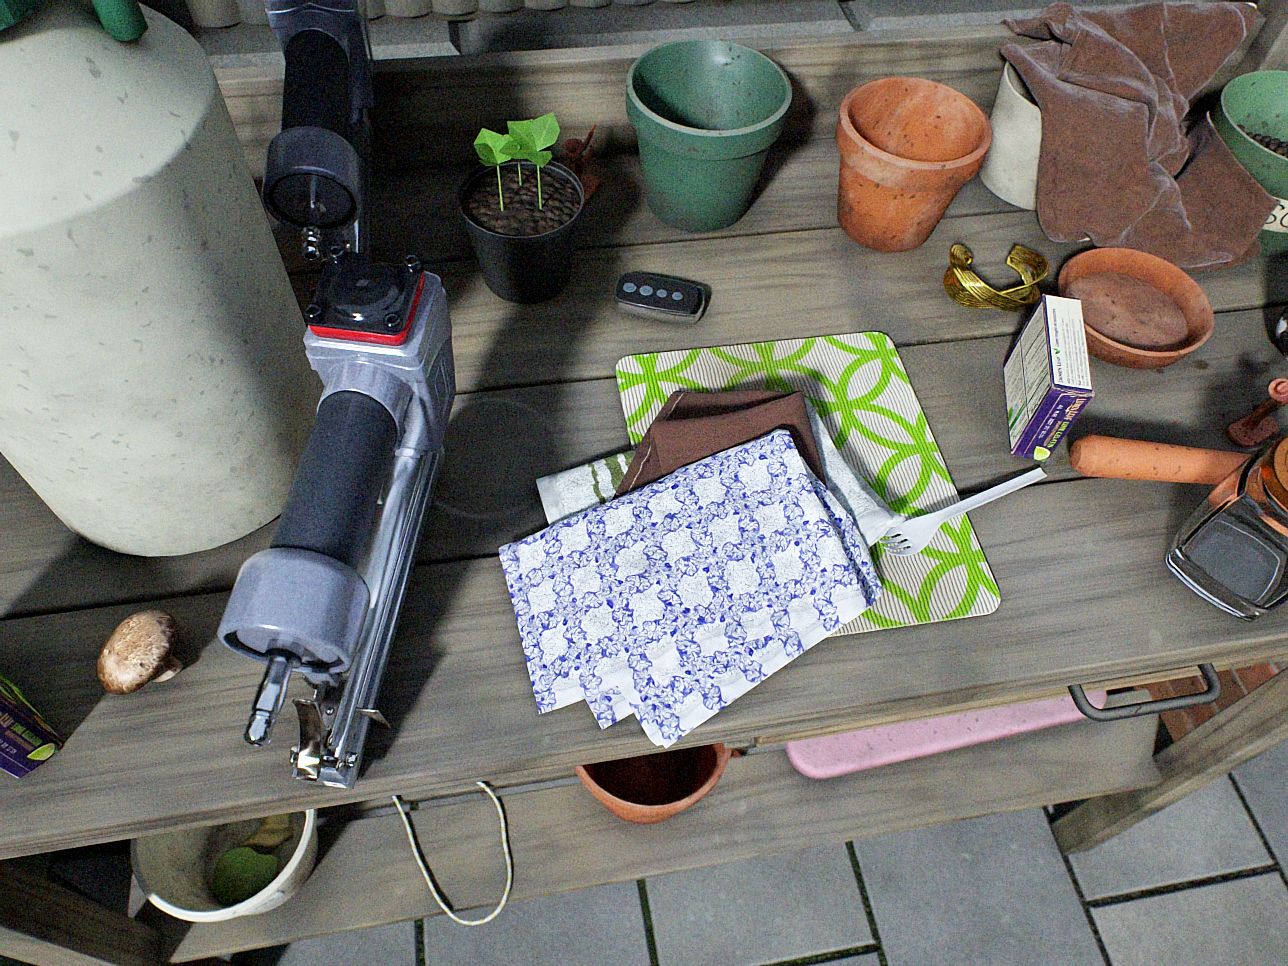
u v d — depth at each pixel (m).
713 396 0.644
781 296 0.726
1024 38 0.792
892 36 0.776
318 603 0.398
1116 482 0.640
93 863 1.267
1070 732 1.116
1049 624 0.577
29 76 0.369
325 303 0.451
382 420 0.456
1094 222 0.734
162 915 0.962
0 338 0.412
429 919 1.246
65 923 0.772
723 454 0.583
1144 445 0.608
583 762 0.539
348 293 0.450
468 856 1.007
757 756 1.083
